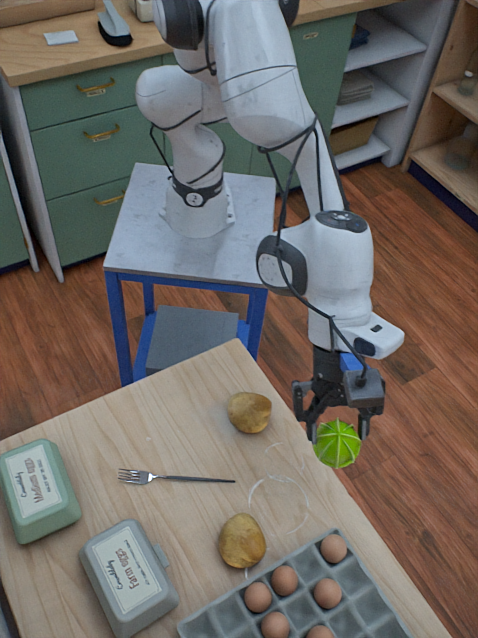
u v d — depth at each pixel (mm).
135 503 1027
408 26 2562
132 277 1358
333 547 942
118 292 1402
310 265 793
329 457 908
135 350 2193
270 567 946
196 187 1312
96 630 901
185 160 1260
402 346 2292
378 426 2065
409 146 2871
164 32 850
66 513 947
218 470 1076
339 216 784
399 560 1784
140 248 1377
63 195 2083
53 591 931
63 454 1074
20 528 920
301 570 972
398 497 1908
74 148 1961
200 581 956
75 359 2150
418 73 2608
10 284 2349
